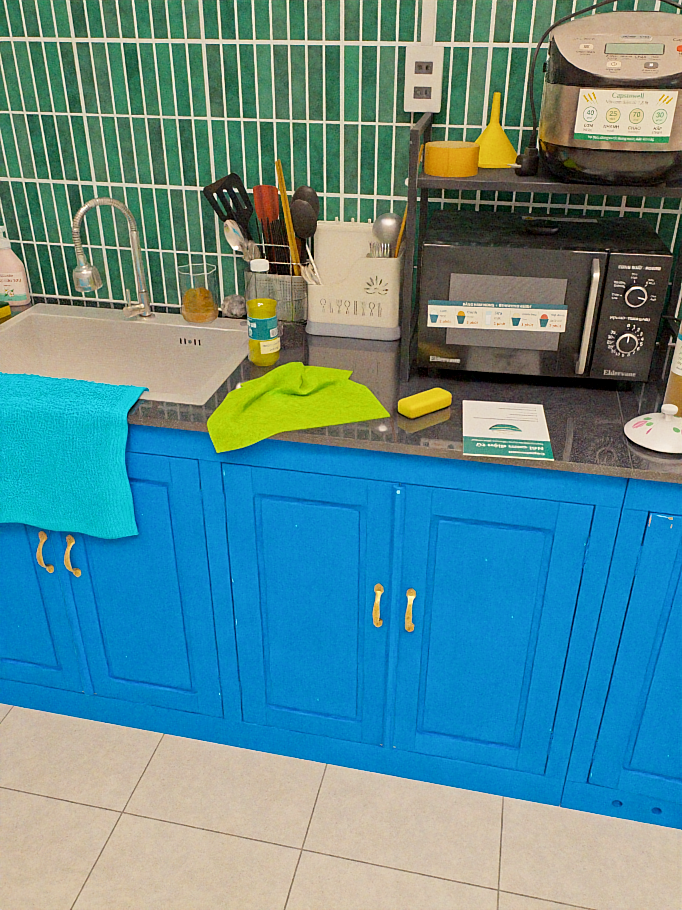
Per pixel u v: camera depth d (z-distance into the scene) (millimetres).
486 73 1584
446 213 1655
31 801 1715
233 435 1395
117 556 1639
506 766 1687
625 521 1344
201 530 1555
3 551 1704
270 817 1684
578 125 1252
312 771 1787
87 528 1578
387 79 1627
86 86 1765
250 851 1615
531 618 1487
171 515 1562
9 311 1913
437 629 1549
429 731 1696
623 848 1625
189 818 1680
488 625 1517
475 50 1568
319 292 1759
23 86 1796
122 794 1731
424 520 1431
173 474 1503
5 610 1793
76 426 1459
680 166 1266
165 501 1541
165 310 1951
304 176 1757
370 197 1750
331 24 1600
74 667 1834
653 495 1309
